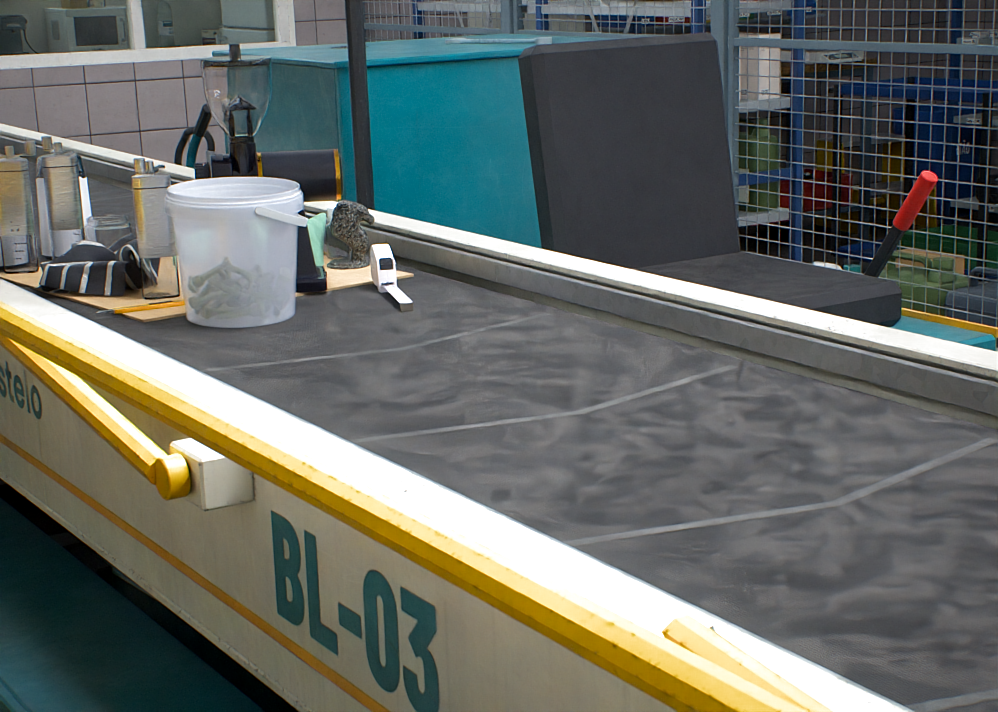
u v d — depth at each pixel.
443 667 1.437
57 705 2.017
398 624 1.497
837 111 7.188
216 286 2.431
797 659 1.133
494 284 2.800
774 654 1.141
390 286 2.650
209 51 7.115
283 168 2.627
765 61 5.774
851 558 1.459
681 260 3.380
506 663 1.346
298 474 1.330
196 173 2.624
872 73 8.208
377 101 3.575
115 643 2.189
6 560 2.507
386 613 1.513
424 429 1.891
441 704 1.451
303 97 3.665
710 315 2.229
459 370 2.150
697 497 1.629
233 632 1.834
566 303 2.628
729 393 1.998
